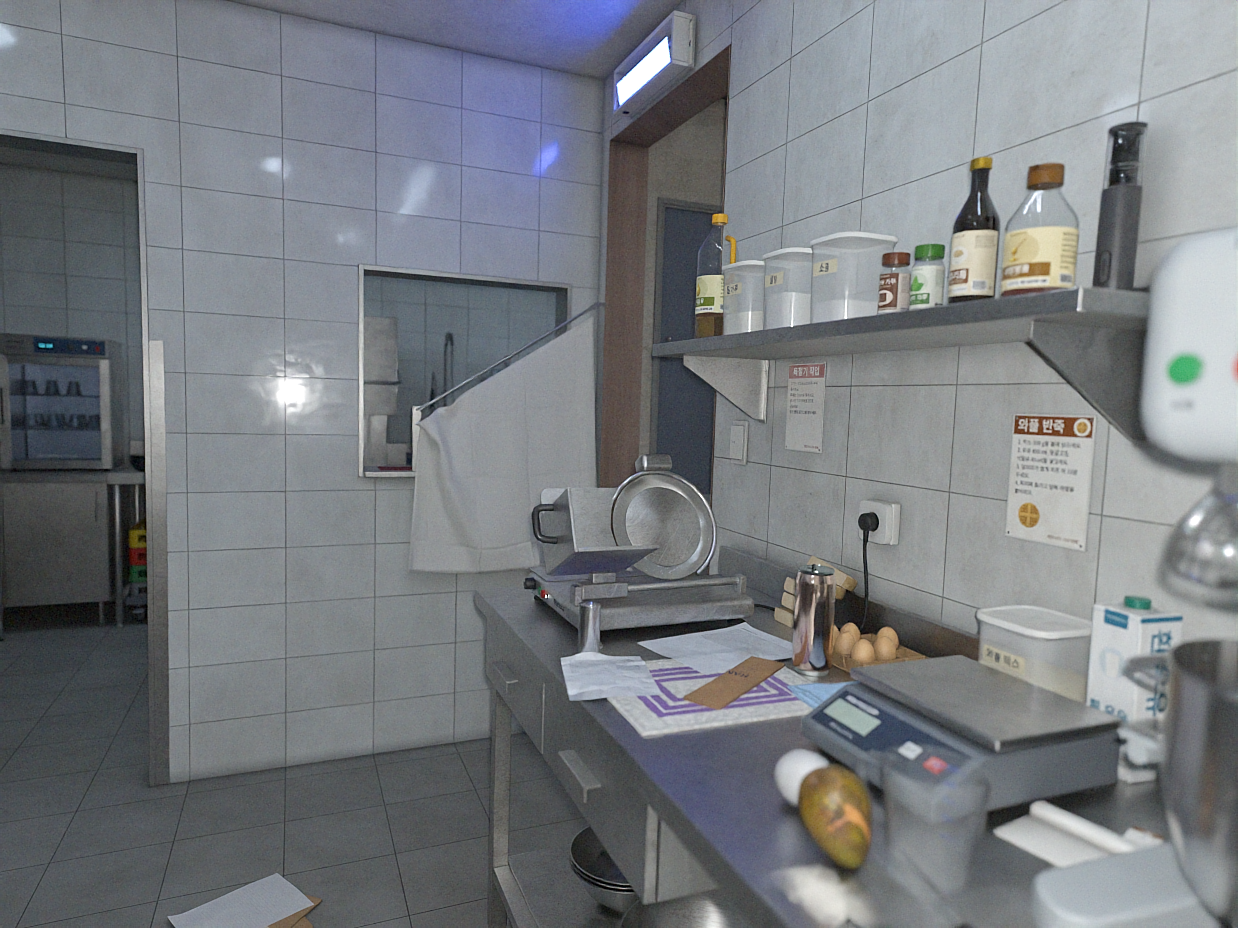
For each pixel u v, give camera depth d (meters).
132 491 5.040
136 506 4.985
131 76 2.518
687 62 2.406
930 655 1.478
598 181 3.138
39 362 4.386
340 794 2.690
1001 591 1.379
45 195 4.739
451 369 5.415
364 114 2.787
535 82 3.008
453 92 2.896
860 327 1.291
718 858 0.839
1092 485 1.224
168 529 2.666
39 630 4.402
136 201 4.913
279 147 2.693
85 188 4.810
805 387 1.894
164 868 2.260
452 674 3.086
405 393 5.629
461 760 2.962
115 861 2.290
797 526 1.930
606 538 1.749
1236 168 1.044
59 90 2.452
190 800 2.631
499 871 1.941
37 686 3.591
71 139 2.471
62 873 2.231
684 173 3.279
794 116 1.938
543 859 1.997
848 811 0.802
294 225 2.731
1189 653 0.719
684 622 1.632
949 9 1.488
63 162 4.566
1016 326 1.108
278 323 2.739
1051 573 1.290
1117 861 0.759
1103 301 0.950
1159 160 1.133
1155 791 1.012
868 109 1.692
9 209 4.681
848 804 0.803
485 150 2.958
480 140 2.947
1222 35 1.061
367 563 2.925
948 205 1.487
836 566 1.793
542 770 2.901
